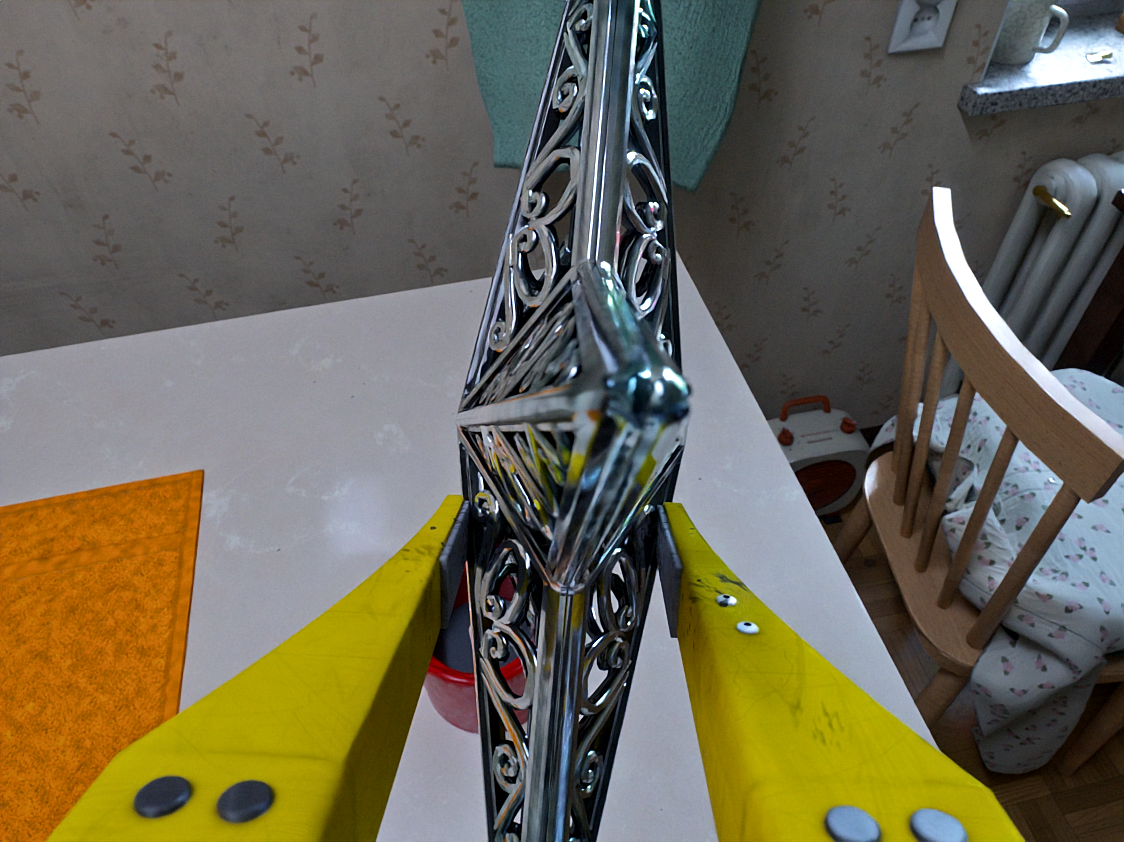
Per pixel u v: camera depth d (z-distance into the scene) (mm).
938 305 788
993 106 1098
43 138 910
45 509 641
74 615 574
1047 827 1218
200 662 550
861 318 1417
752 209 1191
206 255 1065
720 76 887
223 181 993
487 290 819
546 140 136
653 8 131
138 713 523
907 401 965
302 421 703
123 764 70
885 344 1483
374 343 770
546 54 830
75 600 583
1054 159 1235
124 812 64
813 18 990
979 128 1163
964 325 737
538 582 160
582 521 75
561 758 116
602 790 129
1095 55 1138
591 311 76
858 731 78
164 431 701
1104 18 1237
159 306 1108
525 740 122
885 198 1226
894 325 1449
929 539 965
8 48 835
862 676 526
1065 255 1213
